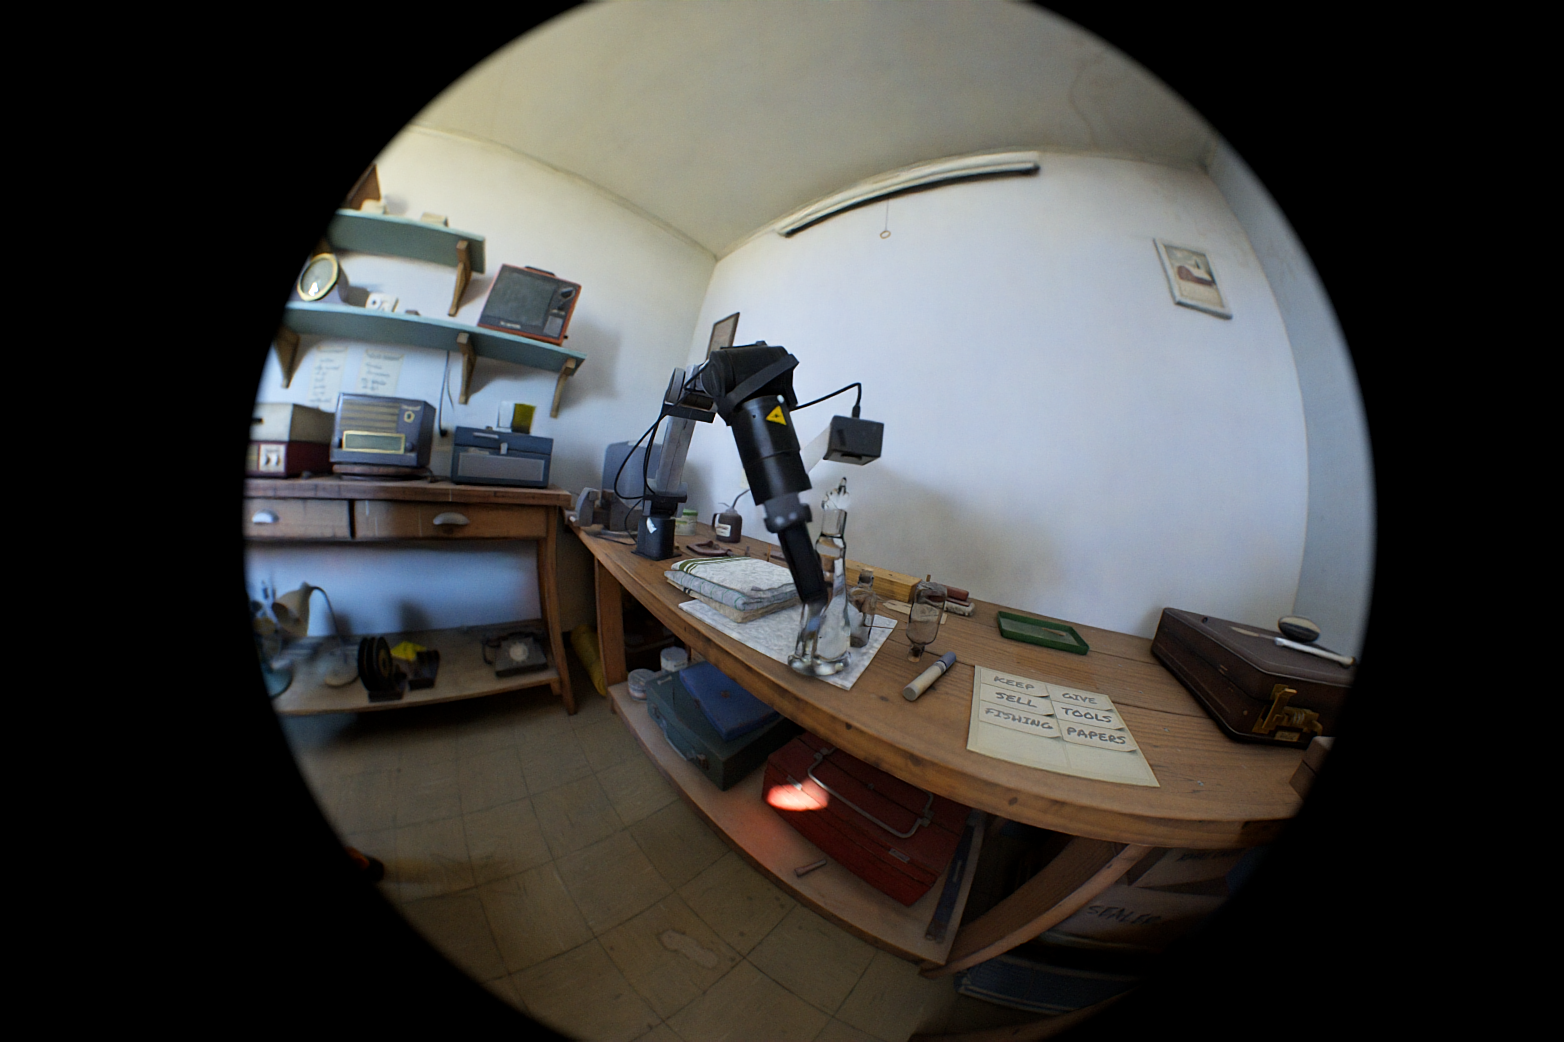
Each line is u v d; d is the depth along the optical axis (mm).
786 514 200
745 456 249
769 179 789
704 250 1285
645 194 789
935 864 279
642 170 635
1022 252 507
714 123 462
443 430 556
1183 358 292
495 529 544
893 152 578
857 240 825
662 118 387
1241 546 224
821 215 872
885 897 303
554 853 278
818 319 931
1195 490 316
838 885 338
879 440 240
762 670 276
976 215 560
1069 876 114
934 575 715
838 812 410
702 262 1321
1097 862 95
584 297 900
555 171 451
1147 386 374
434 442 548
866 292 816
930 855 299
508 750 484
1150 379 365
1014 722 203
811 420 946
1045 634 427
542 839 295
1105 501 467
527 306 557
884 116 416
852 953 214
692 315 1400
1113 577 451
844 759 558
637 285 1083
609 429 1210
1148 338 346
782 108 416
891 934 214
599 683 888
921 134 461
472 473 503
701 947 195
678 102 330
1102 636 409
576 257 781
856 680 280
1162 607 365
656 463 1006
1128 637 393
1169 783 72
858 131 504
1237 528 234
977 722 210
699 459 1322
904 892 287
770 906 331
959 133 407
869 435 239
